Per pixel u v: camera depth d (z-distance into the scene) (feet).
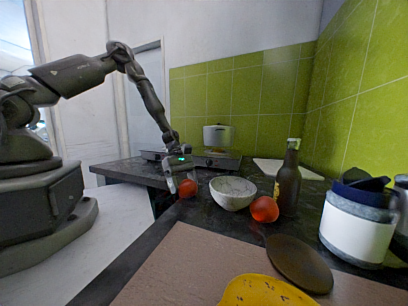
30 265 0.713
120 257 0.605
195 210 0.998
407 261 0.525
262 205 0.827
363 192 0.544
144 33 4.163
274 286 0.345
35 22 3.221
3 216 0.656
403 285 0.509
